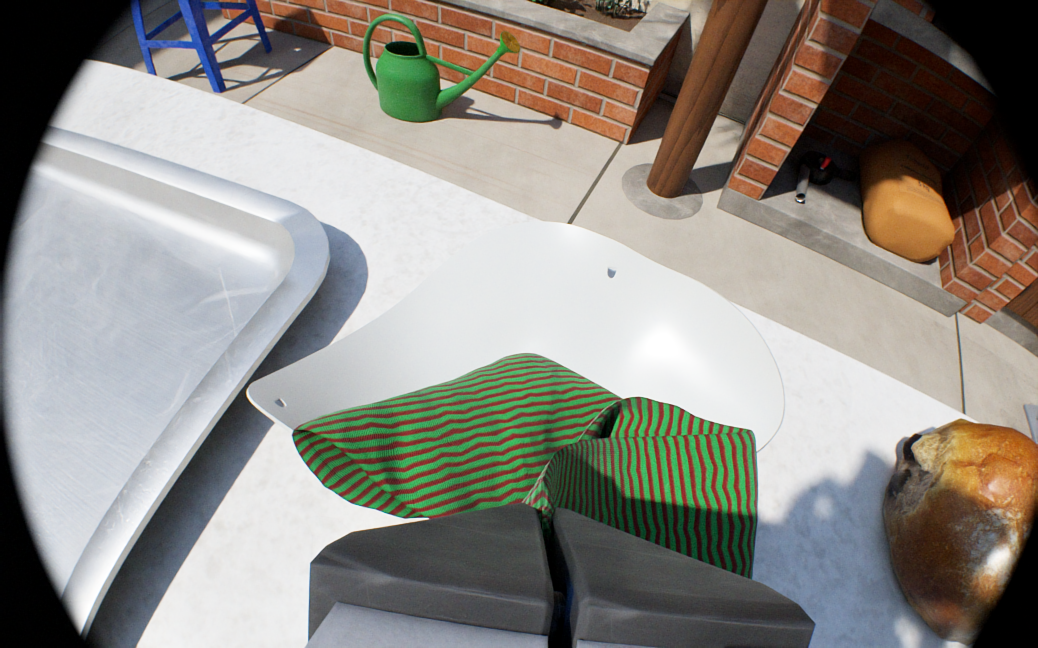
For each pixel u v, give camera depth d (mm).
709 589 53
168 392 182
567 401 186
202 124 279
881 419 216
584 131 1505
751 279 1236
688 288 197
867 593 172
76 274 207
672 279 200
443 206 258
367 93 1505
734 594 52
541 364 195
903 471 186
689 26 1494
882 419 216
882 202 1190
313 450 139
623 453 162
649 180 1349
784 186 1347
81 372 181
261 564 157
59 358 183
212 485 169
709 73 1023
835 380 225
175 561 153
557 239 208
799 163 1390
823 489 194
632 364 206
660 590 51
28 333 187
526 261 208
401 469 144
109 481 161
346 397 169
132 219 229
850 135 1451
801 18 1180
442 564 50
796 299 1218
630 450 164
